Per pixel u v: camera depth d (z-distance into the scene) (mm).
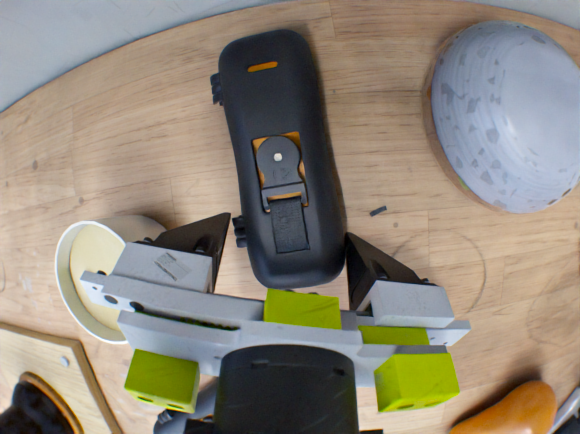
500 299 203
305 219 174
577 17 142
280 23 190
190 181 216
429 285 143
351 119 197
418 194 199
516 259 197
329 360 95
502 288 202
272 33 163
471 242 200
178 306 105
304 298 108
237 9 207
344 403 86
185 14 199
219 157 211
